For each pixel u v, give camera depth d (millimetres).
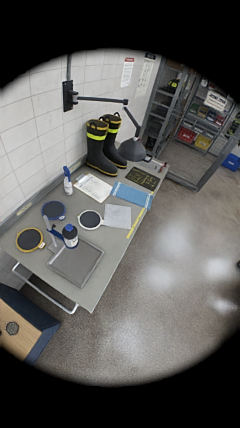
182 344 1405
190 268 1934
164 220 2330
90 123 1023
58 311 1436
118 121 1147
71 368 1161
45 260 852
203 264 1996
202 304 1681
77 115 1003
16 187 857
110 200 1192
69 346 1275
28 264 822
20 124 669
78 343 1303
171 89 2098
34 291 1501
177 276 1846
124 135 2040
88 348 1291
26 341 584
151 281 1764
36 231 930
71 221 1027
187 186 2830
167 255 1993
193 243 2170
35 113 708
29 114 681
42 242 896
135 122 780
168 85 2103
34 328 624
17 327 610
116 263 911
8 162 722
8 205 863
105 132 1092
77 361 1209
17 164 780
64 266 848
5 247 850
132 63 1189
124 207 1171
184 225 2338
